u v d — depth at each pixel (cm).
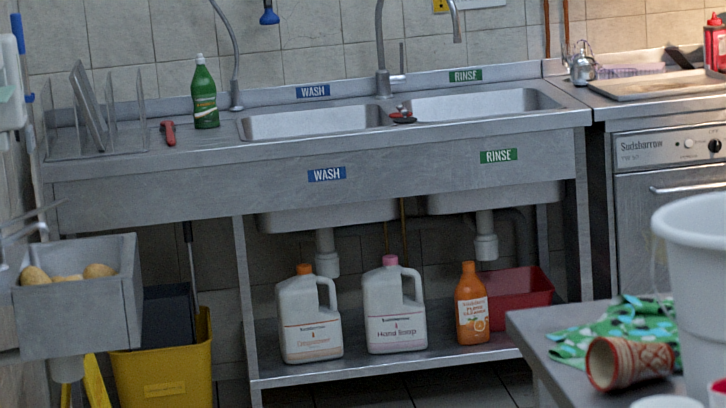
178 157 439.6
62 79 494.9
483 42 510.0
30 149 340.4
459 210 459.8
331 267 480.1
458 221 517.1
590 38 514.4
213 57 499.8
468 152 451.1
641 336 251.6
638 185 460.1
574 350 246.7
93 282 319.9
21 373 398.6
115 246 356.6
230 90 502.6
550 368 241.1
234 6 496.9
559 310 269.2
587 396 228.2
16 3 484.1
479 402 483.1
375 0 502.4
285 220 453.5
